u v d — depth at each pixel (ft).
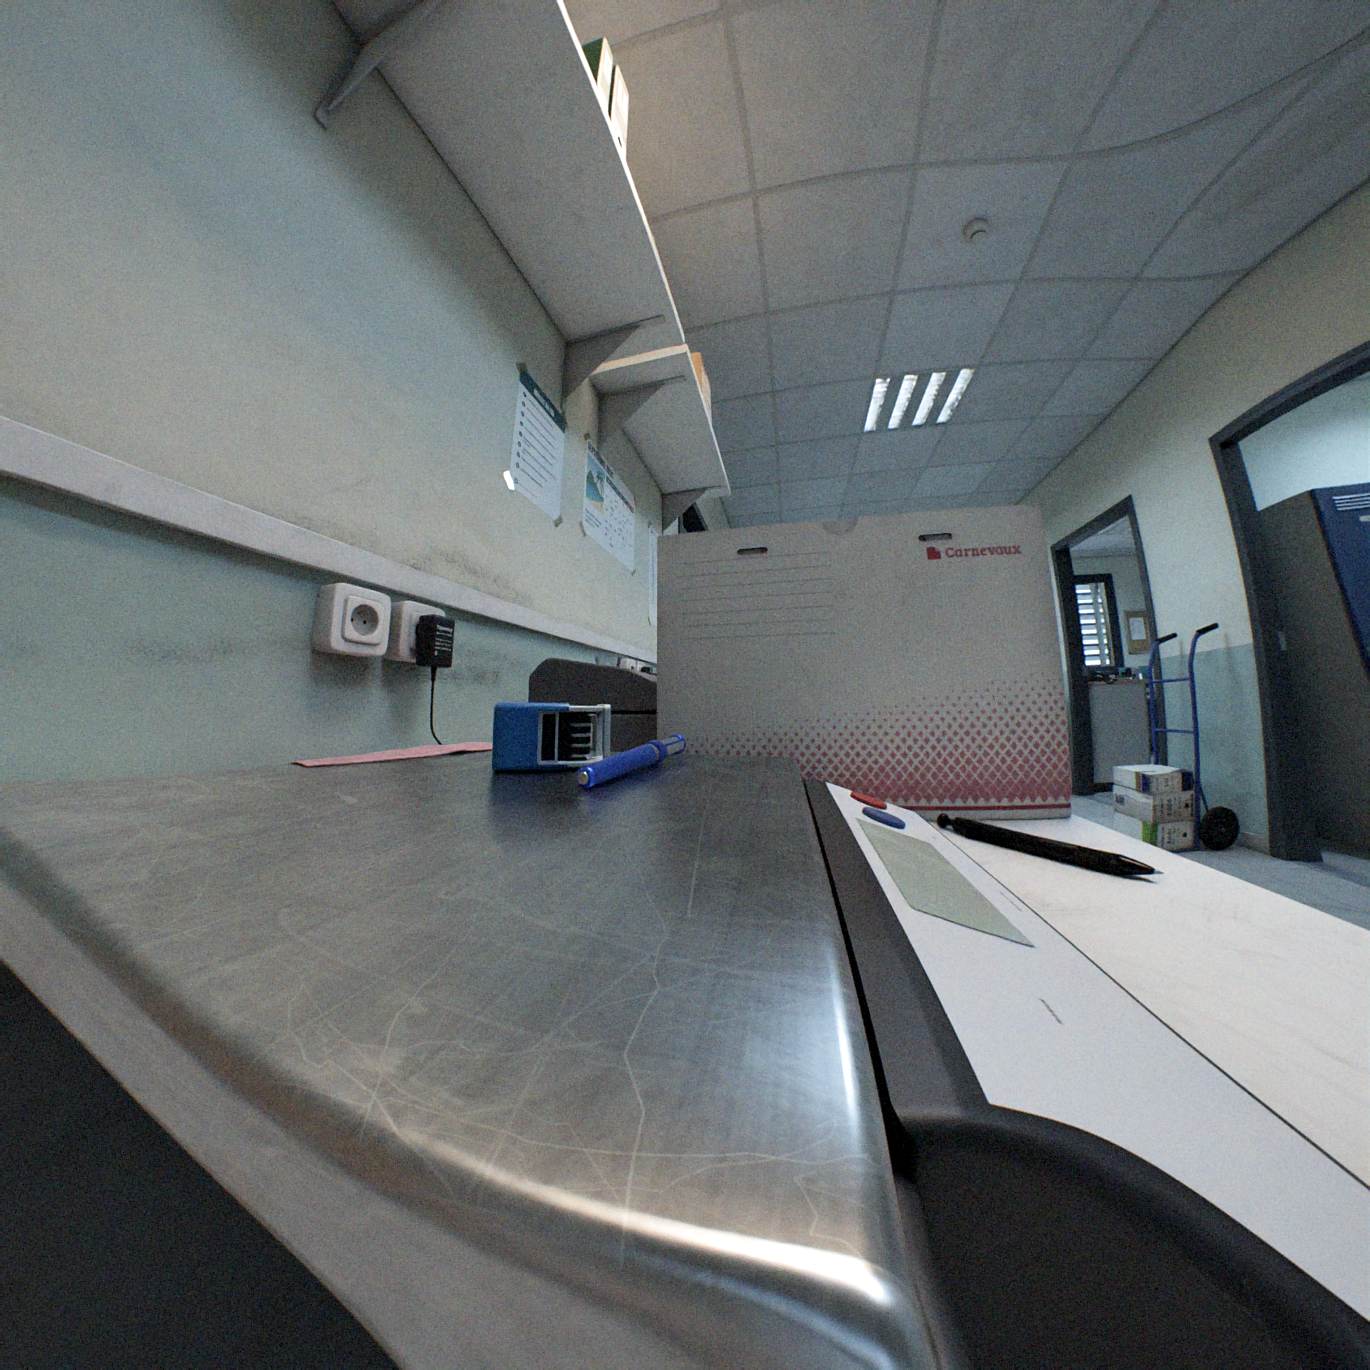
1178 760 6.476
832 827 0.568
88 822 0.305
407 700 1.976
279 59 1.163
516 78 1.707
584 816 0.508
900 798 1.066
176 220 0.966
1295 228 3.817
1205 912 0.409
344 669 1.672
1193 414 5.601
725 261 5.589
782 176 4.379
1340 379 3.703
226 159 1.062
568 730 0.860
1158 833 5.464
